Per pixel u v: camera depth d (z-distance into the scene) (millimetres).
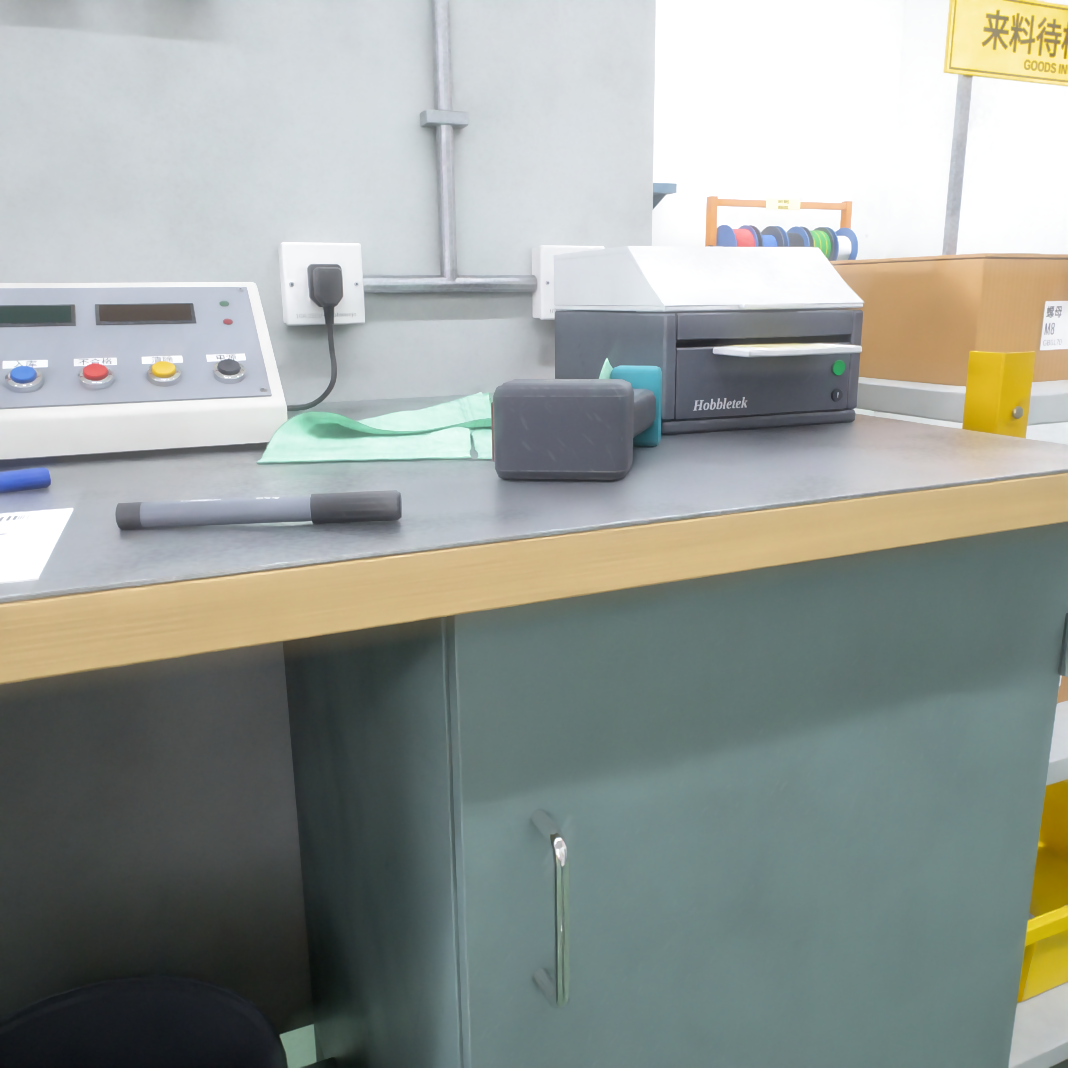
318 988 1175
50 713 1032
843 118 4854
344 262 1023
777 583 598
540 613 531
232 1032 868
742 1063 683
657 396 720
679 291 789
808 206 4534
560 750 557
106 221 951
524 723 543
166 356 747
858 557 621
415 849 638
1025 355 868
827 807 661
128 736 1072
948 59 1351
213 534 476
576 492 568
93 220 946
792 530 542
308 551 442
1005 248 4478
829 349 767
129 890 1111
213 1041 882
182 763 1104
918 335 1012
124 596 400
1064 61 1441
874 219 5075
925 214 4884
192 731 1101
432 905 613
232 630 422
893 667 658
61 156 923
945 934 748
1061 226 4208
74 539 469
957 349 971
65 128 920
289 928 1208
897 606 646
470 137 1083
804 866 665
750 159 4683
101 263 957
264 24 971
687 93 4466
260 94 983
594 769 571
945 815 716
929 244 4882
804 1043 707
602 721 565
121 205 954
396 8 1020
